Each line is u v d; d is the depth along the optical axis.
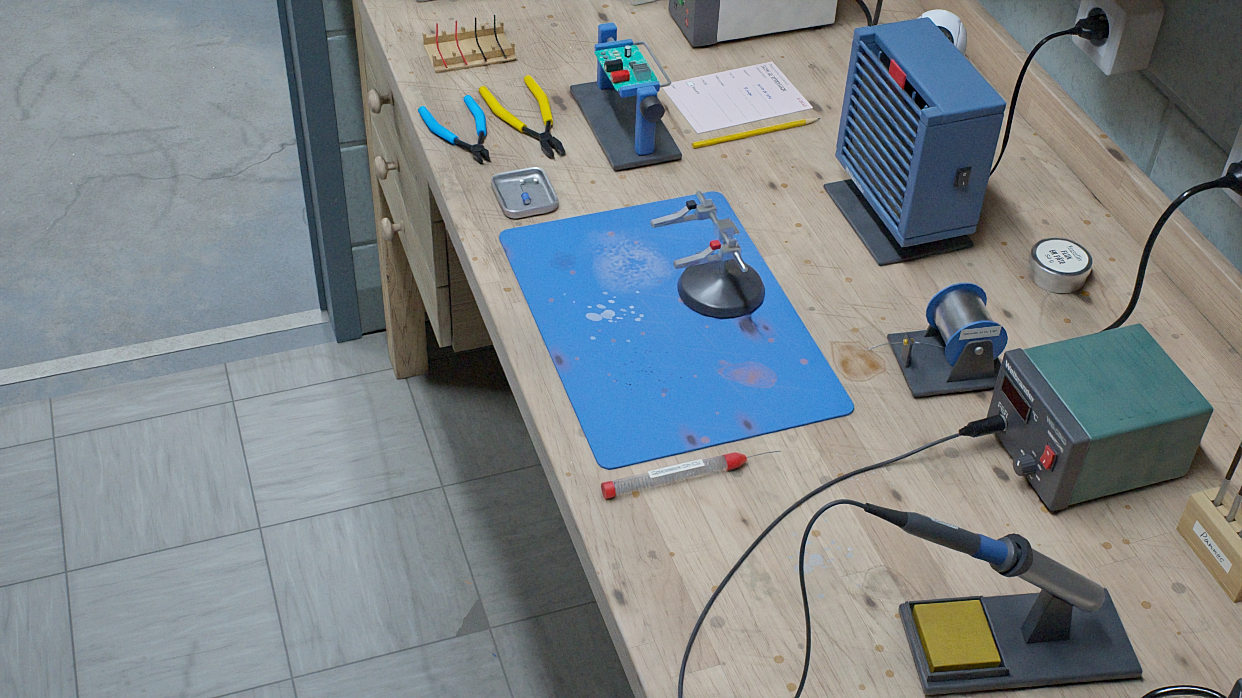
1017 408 1.329
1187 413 1.285
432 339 2.775
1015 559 1.120
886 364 1.451
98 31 3.501
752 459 1.356
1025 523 1.310
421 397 2.666
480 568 2.393
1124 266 1.569
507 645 2.288
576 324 1.475
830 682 1.186
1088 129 1.643
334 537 2.430
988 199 1.646
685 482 1.334
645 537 1.287
